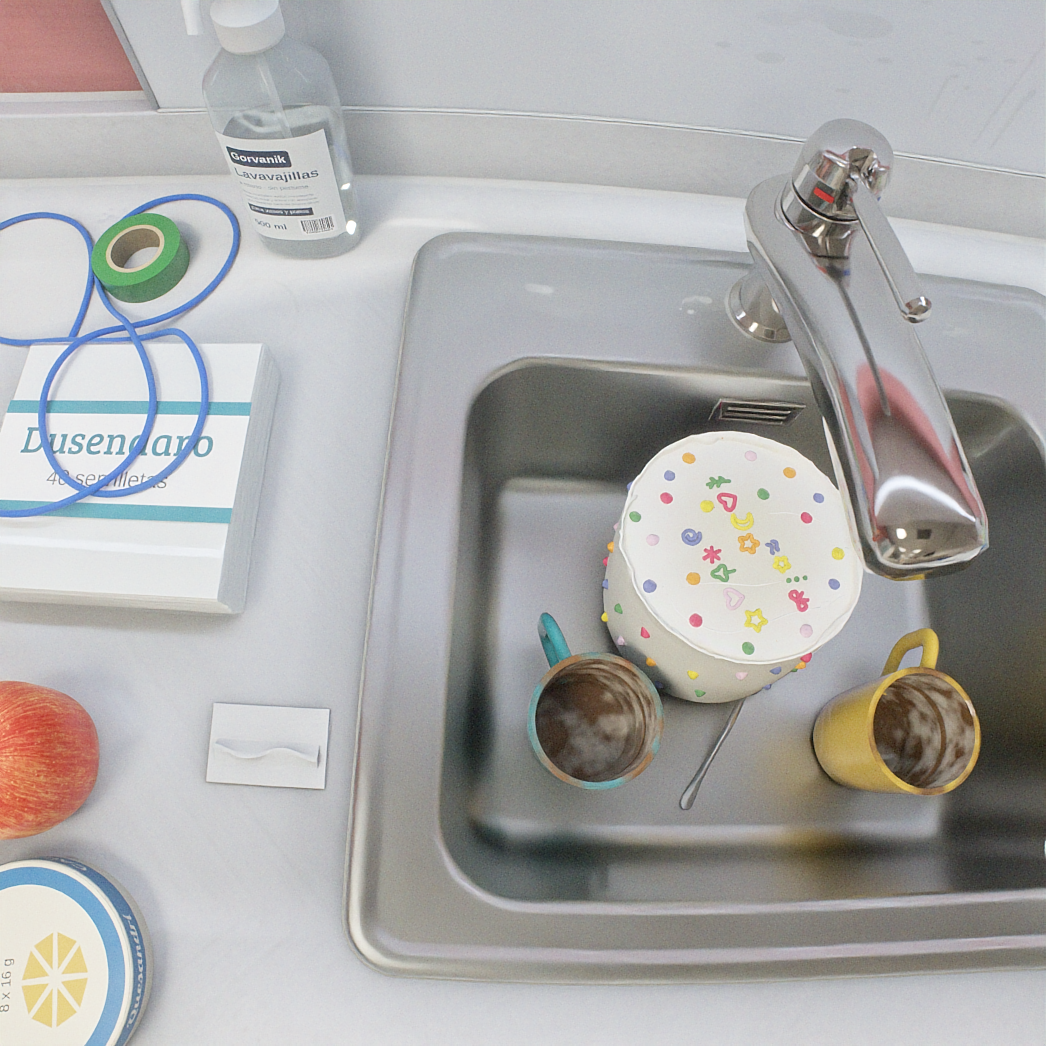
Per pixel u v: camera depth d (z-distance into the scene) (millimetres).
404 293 452
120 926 297
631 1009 316
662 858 464
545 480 572
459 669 421
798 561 438
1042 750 416
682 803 493
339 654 371
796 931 329
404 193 483
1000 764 452
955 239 495
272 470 406
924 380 314
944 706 457
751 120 428
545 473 568
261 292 449
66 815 314
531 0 360
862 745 432
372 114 434
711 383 451
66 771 302
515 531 563
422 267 454
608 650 534
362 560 390
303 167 383
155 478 357
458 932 324
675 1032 313
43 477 358
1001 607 468
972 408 458
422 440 414
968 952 324
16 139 443
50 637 365
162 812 338
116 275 428
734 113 424
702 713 520
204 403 373
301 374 429
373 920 323
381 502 401
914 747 492
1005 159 435
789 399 463
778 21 363
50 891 300
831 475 559
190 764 347
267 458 408
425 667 369
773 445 469
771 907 334
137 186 480
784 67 390
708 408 478
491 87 416
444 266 459
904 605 555
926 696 469
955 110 404
